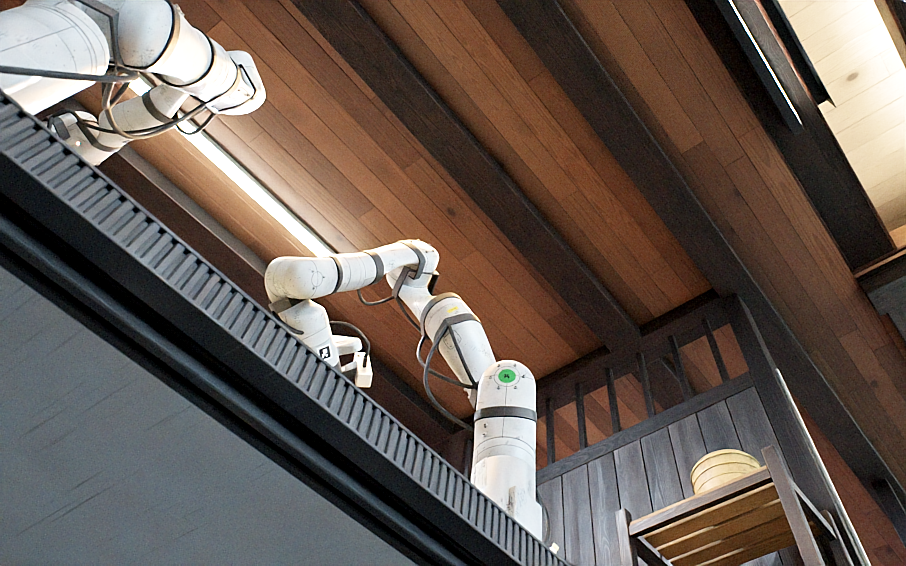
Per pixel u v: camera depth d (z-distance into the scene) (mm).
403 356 2914
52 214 436
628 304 2757
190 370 489
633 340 2763
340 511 623
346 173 2448
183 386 497
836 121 2682
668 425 2337
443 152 2321
